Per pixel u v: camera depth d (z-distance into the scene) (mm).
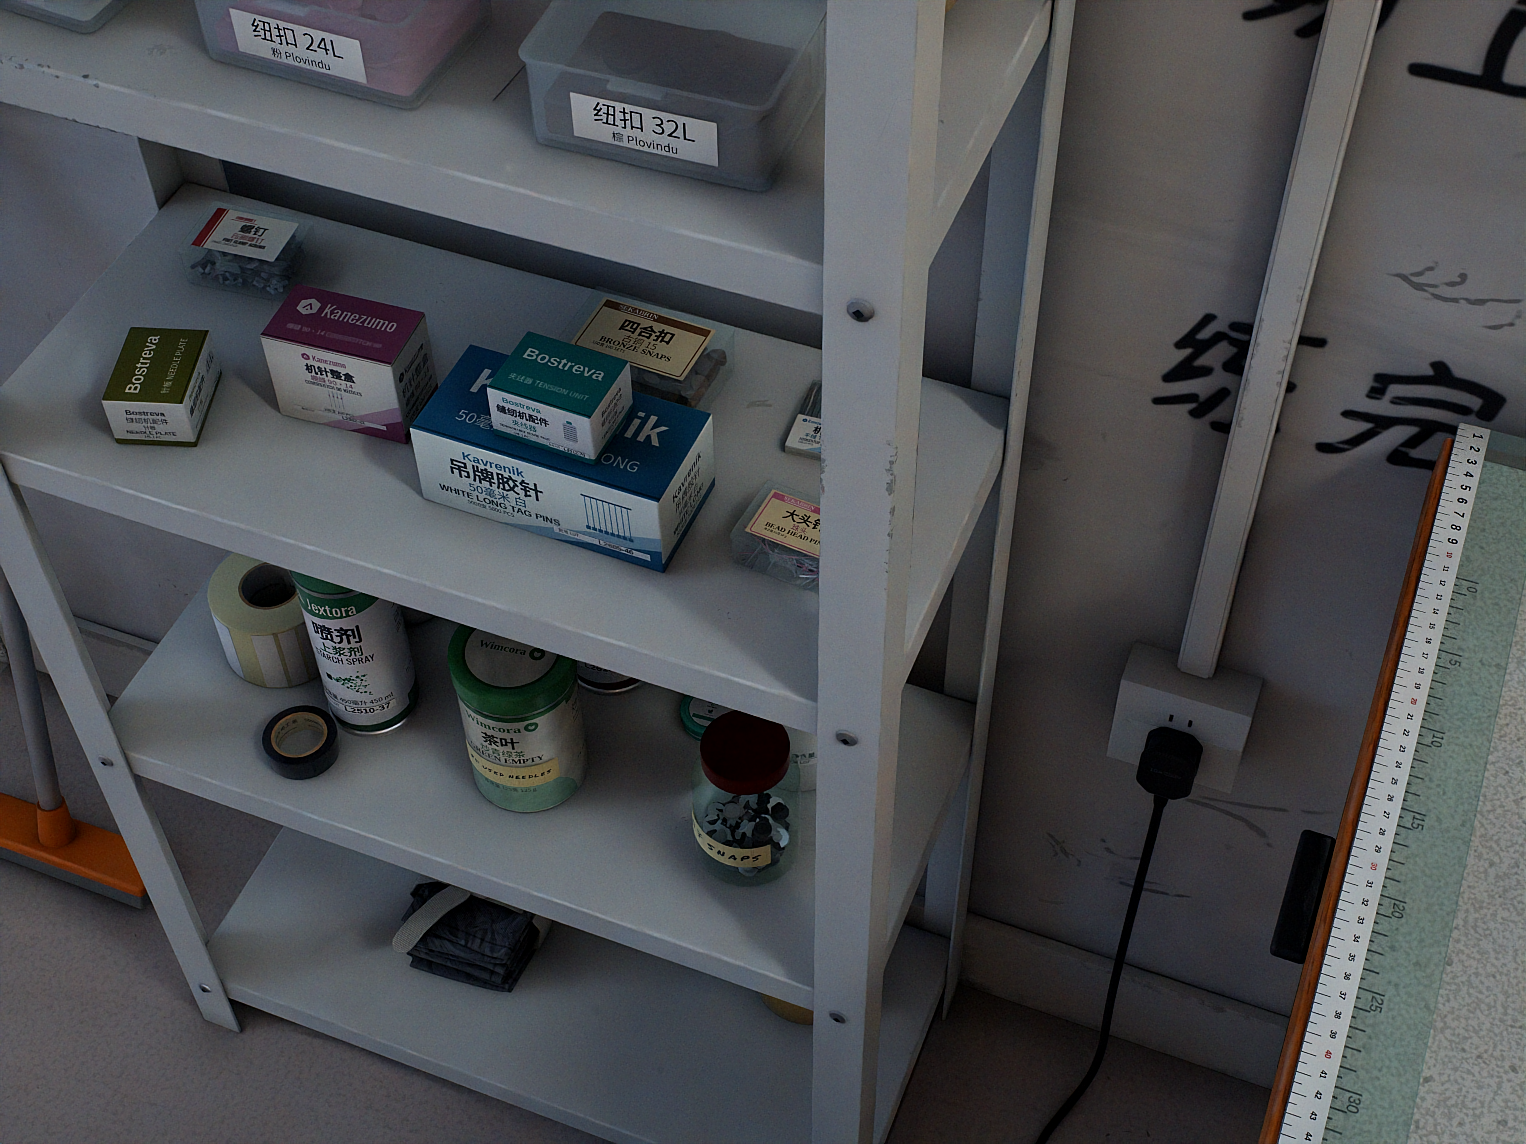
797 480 1182
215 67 944
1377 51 989
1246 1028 1635
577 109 879
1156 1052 1713
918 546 1149
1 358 1636
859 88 771
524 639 1138
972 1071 1704
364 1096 1696
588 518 1128
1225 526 1237
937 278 1201
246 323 1273
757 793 1284
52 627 1331
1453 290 1072
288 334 1173
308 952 1693
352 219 1357
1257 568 1274
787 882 1358
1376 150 1029
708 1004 1658
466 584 1135
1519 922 921
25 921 1807
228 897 1821
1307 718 1358
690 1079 1615
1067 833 1556
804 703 1081
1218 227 1099
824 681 1053
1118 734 1390
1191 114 1054
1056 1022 1732
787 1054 1628
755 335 1261
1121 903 1596
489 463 1127
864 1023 1304
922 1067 1707
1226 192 1081
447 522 1164
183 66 945
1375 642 1282
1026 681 1442
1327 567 1251
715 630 1112
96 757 1448
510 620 1130
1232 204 1085
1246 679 1345
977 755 1456
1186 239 1113
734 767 1280
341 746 1433
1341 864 942
